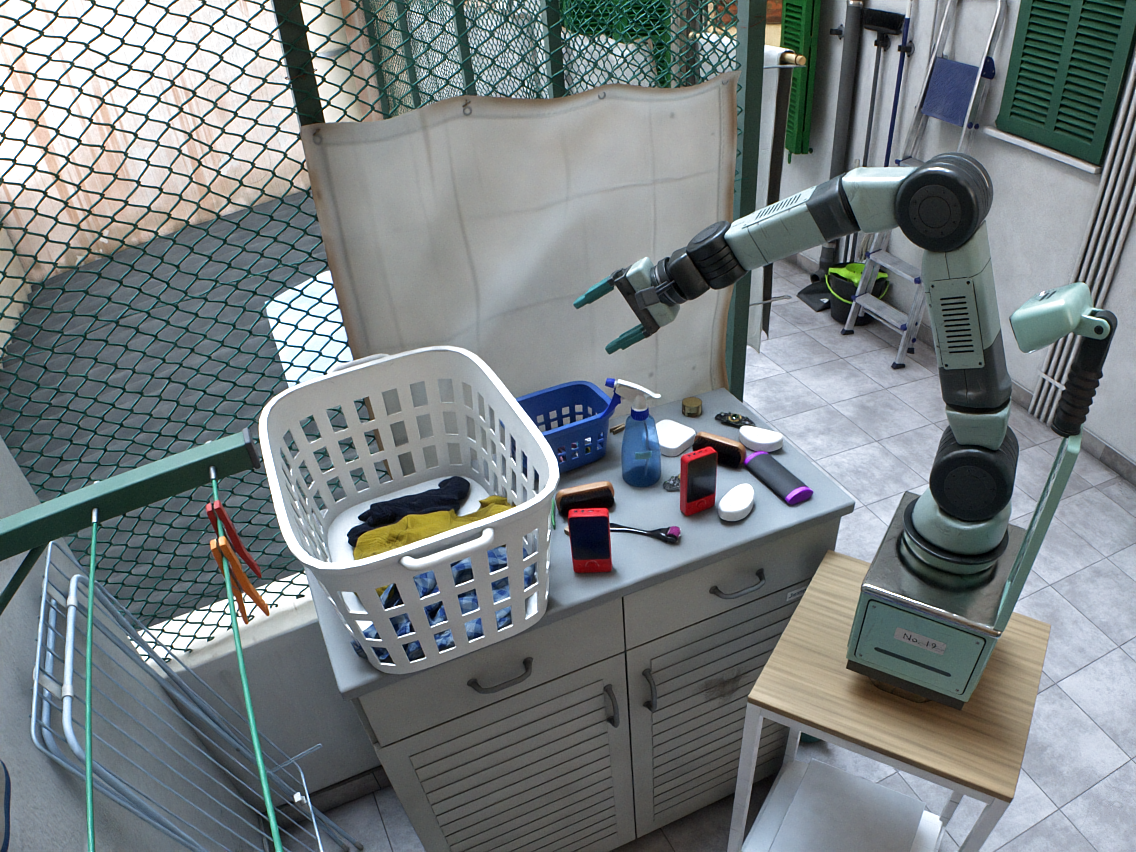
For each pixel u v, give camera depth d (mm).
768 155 1592
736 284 1690
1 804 634
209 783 1663
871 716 1241
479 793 1533
